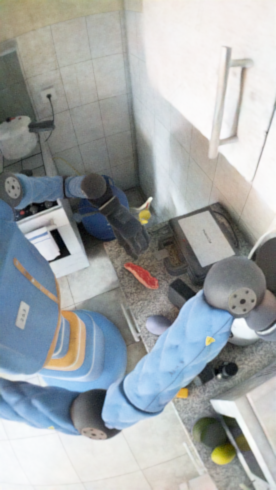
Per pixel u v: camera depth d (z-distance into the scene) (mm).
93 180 670
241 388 538
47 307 728
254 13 172
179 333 282
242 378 674
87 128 1654
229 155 350
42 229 1248
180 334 281
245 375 678
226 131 332
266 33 178
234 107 292
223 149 358
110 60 1317
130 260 917
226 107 307
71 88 1373
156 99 1246
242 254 907
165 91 451
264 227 820
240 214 939
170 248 936
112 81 1442
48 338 720
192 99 377
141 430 1259
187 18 274
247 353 715
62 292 1778
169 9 296
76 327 1068
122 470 1102
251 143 293
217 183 1020
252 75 234
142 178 2127
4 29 872
